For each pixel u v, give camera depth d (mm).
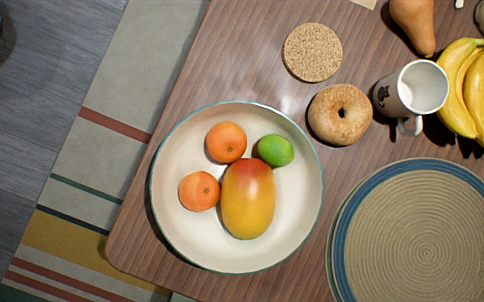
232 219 512
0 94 1254
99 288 1266
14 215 1247
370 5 614
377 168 607
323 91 570
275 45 595
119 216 561
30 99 1264
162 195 523
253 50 591
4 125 1252
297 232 532
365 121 563
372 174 599
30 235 1247
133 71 1300
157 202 504
